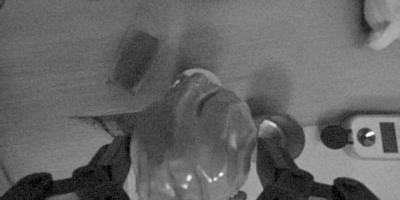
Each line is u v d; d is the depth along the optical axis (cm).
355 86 40.0
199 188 14.5
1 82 35.4
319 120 38.5
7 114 34.7
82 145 34.9
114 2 38.9
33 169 33.8
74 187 11.8
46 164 34.1
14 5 37.4
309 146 37.6
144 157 15.4
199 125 14.8
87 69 36.7
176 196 14.2
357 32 41.6
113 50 37.6
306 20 41.2
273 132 36.7
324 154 37.6
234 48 39.3
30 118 34.9
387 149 36.4
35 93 35.5
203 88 16.5
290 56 39.9
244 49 39.4
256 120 32.9
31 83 35.7
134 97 36.6
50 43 36.9
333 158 37.6
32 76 35.9
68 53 36.9
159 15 39.2
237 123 15.0
